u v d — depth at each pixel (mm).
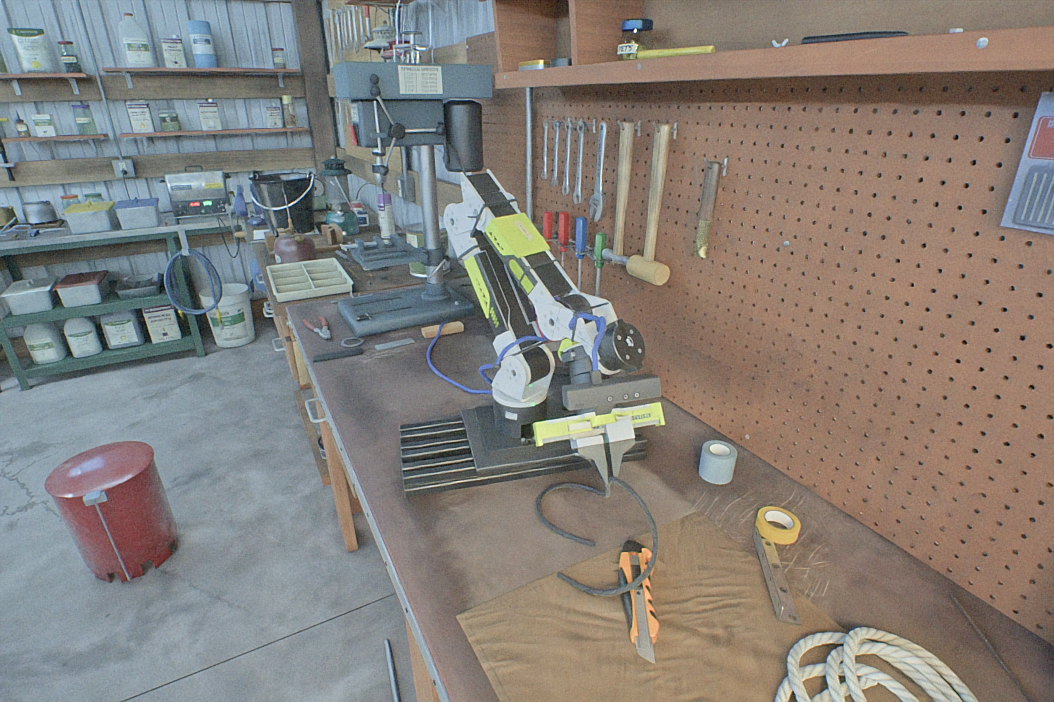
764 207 846
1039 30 410
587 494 871
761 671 594
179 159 3512
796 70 592
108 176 3362
